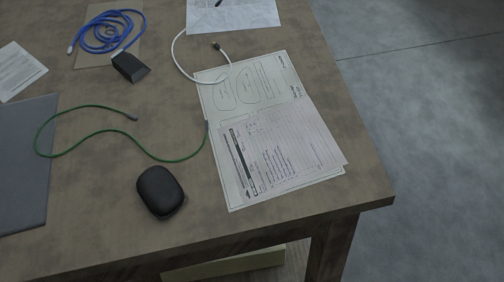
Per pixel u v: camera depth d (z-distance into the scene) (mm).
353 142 958
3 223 825
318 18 2809
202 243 812
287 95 1057
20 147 949
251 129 985
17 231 815
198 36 1216
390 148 2094
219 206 853
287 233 962
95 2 1336
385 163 2035
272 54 1160
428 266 1700
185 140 966
